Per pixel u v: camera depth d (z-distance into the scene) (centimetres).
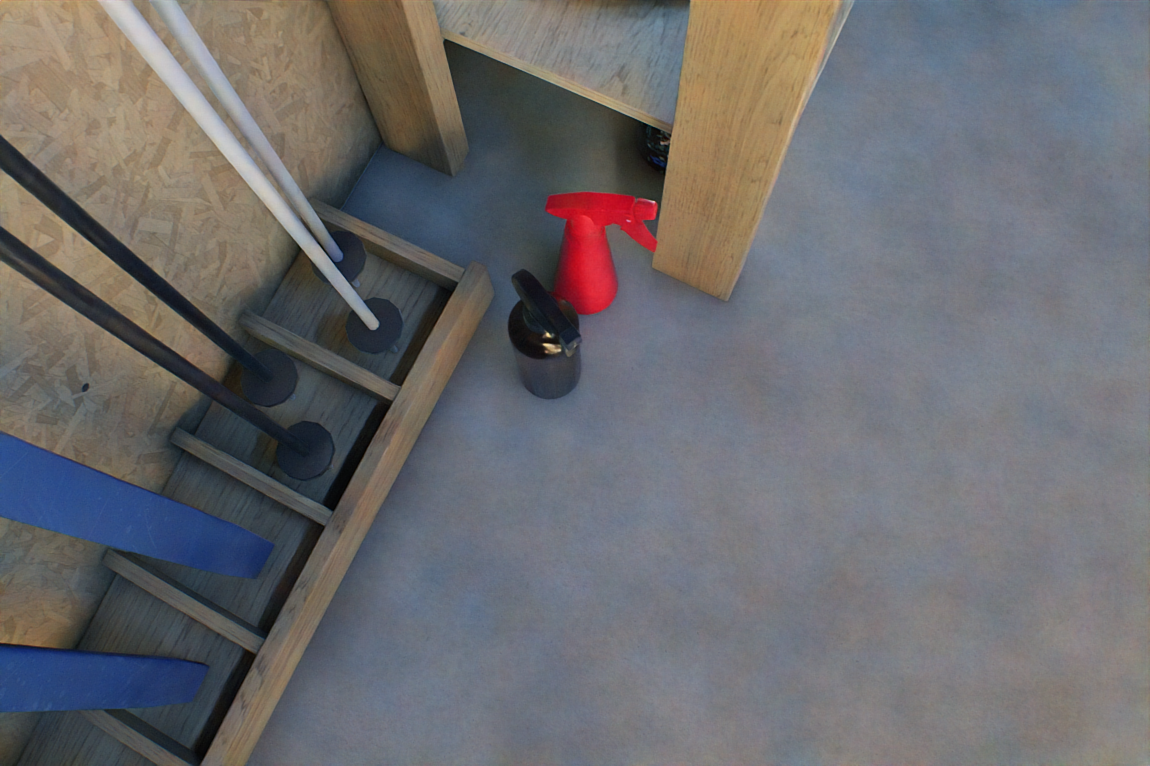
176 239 83.6
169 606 97.6
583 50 89.8
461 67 116.7
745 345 107.4
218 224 89.1
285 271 106.3
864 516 102.4
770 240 110.4
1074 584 100.0
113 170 71.4
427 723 98.1
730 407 105.7
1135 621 98.8
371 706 98.6
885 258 109.6
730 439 104.8
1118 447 103.6
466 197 112.4
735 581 101.1
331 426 101.9
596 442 105.0
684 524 102.7
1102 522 101.6
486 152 113.8
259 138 74.7
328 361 99.0
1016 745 96.1
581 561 101.9
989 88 114.9
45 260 52.0
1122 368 105.8
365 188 113.0
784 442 104.6
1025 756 95.8
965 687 97.8
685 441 104.9
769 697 98.1
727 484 103.6
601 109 114.9
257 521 99.6
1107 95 114.5
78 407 80.4
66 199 57.5
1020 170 112.1
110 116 68.3
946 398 105.4
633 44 89.9
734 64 67.7
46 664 68.2
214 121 60.4
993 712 97.0
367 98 103.3
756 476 103.8
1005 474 103.2
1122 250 109.3
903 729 96.9
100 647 96.6
